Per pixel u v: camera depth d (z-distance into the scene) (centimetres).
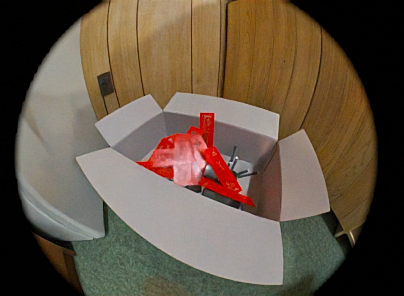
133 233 27.7
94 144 34.9
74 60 14.4
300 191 17.4
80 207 17.3
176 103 51.0
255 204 34.7
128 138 38.9
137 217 13.7
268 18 15.9
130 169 24.3
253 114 41.1
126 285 14.2
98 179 17.8
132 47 31.4
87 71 27.1
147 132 47.3
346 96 9.6
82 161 20.7
